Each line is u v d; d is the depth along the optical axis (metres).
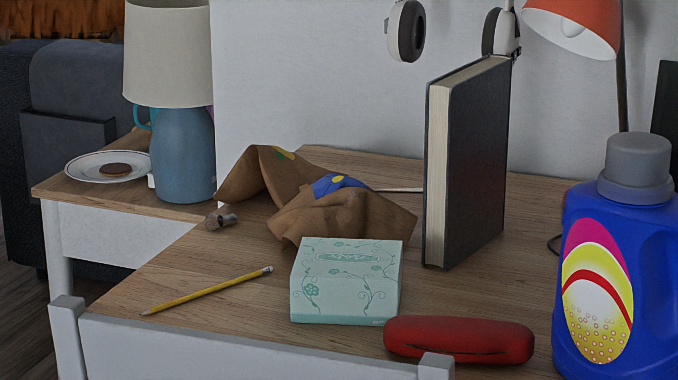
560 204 1.666
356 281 1.314
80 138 2.790
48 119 2.806
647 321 1.135
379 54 1.829
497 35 1.526
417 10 1.583
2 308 2.997
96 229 2.250
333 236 1.486
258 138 1.962
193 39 2.032
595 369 1.177
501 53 1.533
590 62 1.707
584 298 1.165
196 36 2.032
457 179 1.432
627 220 1.114
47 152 2.843
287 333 1.317
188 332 1.092
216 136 1.993
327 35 1.852
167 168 2.146
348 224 1.493
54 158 2.841
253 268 1.474
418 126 1.844
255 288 1.422
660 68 1.471
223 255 1.510
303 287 1.323
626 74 1.693
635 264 1.120
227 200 1.640
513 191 1.713
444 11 1.765
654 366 1.144
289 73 1.900
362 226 1.513
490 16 1.536
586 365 1.183
